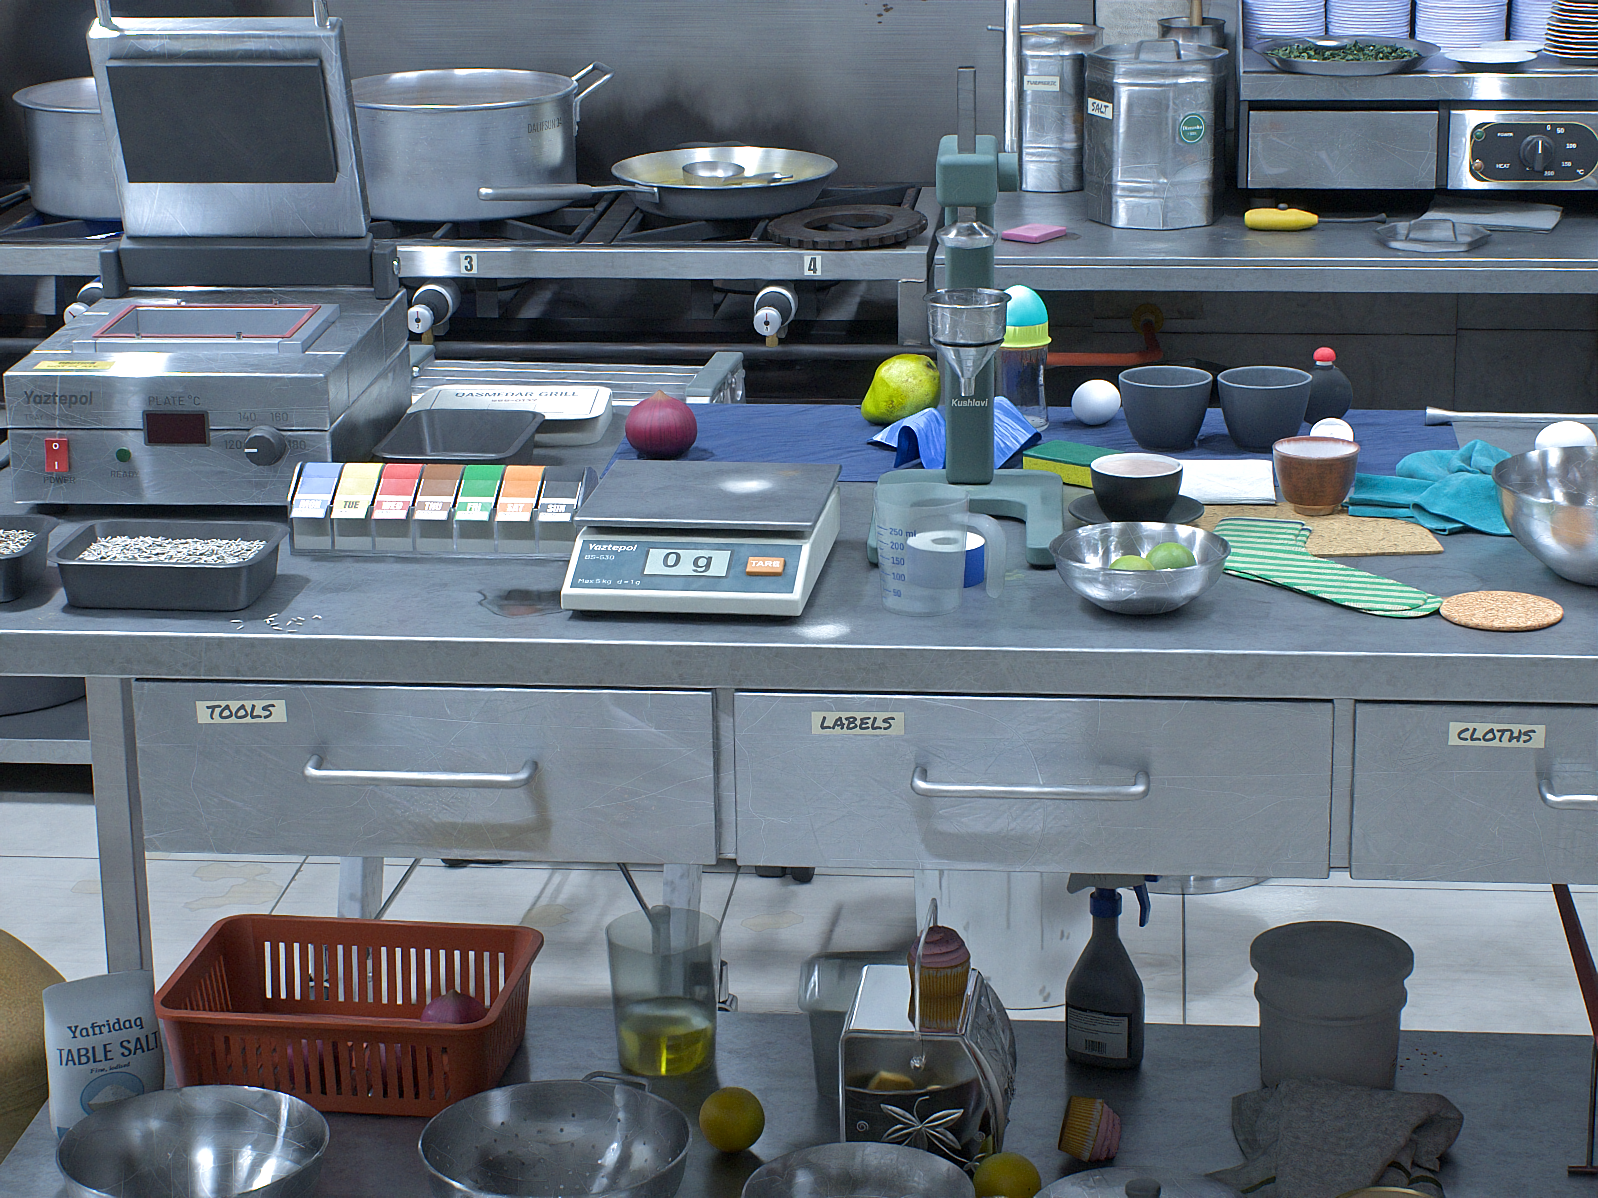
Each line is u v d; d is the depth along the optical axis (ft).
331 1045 11.497
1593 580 9.631
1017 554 10.064
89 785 16.836
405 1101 11.539
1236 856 9.339
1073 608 9.552
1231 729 9.239
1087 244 15.160
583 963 14.646
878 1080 10.836
